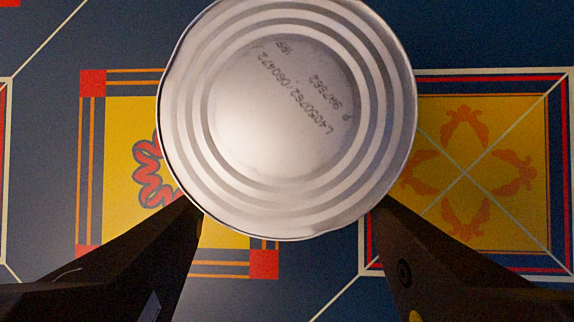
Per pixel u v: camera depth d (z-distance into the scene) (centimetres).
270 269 19.7
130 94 20.8
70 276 7.3
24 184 21.1
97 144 20.8
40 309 5.4
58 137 21.1
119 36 21.0
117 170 20.7
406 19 19.6
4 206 21.2
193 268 20.0
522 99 18.8
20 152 21.2
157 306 9.2
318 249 19.5
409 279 9.4
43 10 21.5
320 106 9.6
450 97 19.2
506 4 19.1
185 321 19.9
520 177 18.7
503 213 18.7
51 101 21.2
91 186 20.8
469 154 19.0
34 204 21.0
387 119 9.5
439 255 8.2
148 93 20.7
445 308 7.8
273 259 19.7
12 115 21.4
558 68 18.8
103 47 21.0
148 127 20.6
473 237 18.8
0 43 21.6
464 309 7.1
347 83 9.6
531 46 18.9
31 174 21.1
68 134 21.0
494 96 19.0
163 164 20.4
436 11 19.4
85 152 20.9
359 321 19.1
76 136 21.0
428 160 19.1
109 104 20.9
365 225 19.3
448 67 19.3
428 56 19.4
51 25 21.4
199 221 11.9
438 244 8.6
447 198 19.0
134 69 20.8
